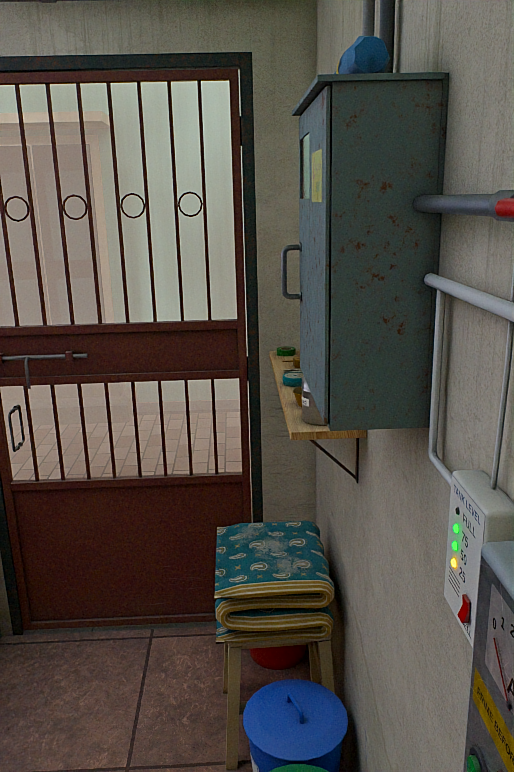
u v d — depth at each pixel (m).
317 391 1.008
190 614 2.551
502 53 0.659
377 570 1.357
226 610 1.738
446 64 0.827
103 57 1.975
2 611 2.498
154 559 2.480
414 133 0.834
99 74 1.989
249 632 1.779
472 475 0.725
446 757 0.928
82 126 2.037
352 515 1.637
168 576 2.503
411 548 1.079
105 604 2.526
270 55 1.991
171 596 2.528
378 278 0.885
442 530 0.910
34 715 2.132
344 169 0.843
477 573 0.670
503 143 0.664
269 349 2.251
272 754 1.578
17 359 2.206
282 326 2.230
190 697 2.192
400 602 1.168
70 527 2.428
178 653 2.406
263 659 2.304
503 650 0.498
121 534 2.445
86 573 2.485
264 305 2.207
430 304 0.898
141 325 2.211
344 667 1.857
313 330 1.032
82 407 2.294
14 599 2.486
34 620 2.534
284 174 2.091
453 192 0.818
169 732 2.049
